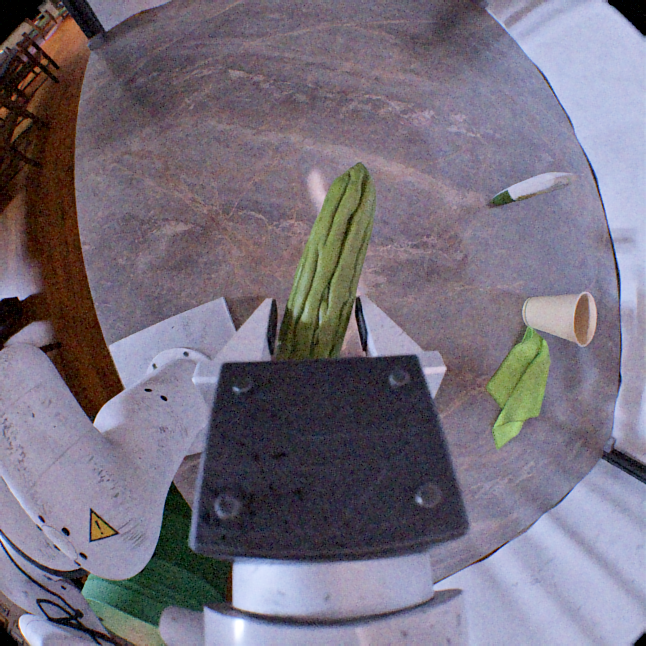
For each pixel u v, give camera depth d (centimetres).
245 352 12.5
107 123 30.4
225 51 31.5
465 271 43.5
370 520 5.5
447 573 56.6
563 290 47.8
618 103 21.4
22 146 74.7
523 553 52.4
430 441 7.0
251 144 36.0
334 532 5.3
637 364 49.2
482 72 38.1
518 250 44.6
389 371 8.9
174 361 35.5
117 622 39.0
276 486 6.2
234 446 6.9
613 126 28.4
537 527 58.3
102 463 12.6
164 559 69.3
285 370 8.9
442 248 42.4
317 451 6.9
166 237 36.3
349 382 8.6
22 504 7.2
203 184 36.0
